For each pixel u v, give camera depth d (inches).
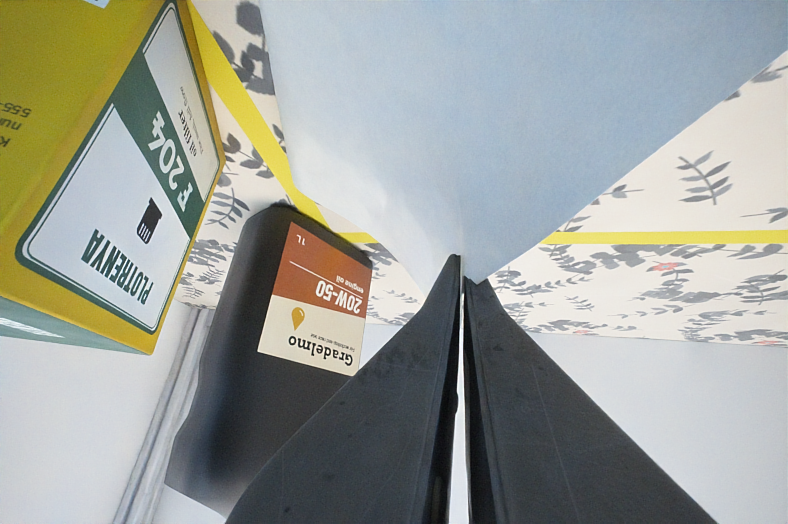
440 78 2.99
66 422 14.26
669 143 6.10
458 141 3.06
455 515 14.82
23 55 3.33
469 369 2.57
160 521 17.07
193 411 7.72
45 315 3.48
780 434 13.97
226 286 8.89
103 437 15.72
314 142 5.29
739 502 13.38
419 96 3.29
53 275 3.42
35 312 3.36
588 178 2.05
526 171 2.45
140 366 17.36
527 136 2.41
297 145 5.67
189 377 19.06
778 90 5.12
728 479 13.69
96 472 15.51
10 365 12.48
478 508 2.03
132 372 16.95
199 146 6.16
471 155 2.95
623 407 15.27
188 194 6.11
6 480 12.55
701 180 6.81
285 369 8.07
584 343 16.65
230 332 7.77
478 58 2.62
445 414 2.18
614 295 12.18
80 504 14.96
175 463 7.18
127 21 3.82
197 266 14.20
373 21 3.20
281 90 4.88
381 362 2.12
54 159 3.14
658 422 14.82
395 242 6.06
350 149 4.83
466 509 14.83
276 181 8.33
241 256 8.97
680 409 14.86
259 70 5.65
